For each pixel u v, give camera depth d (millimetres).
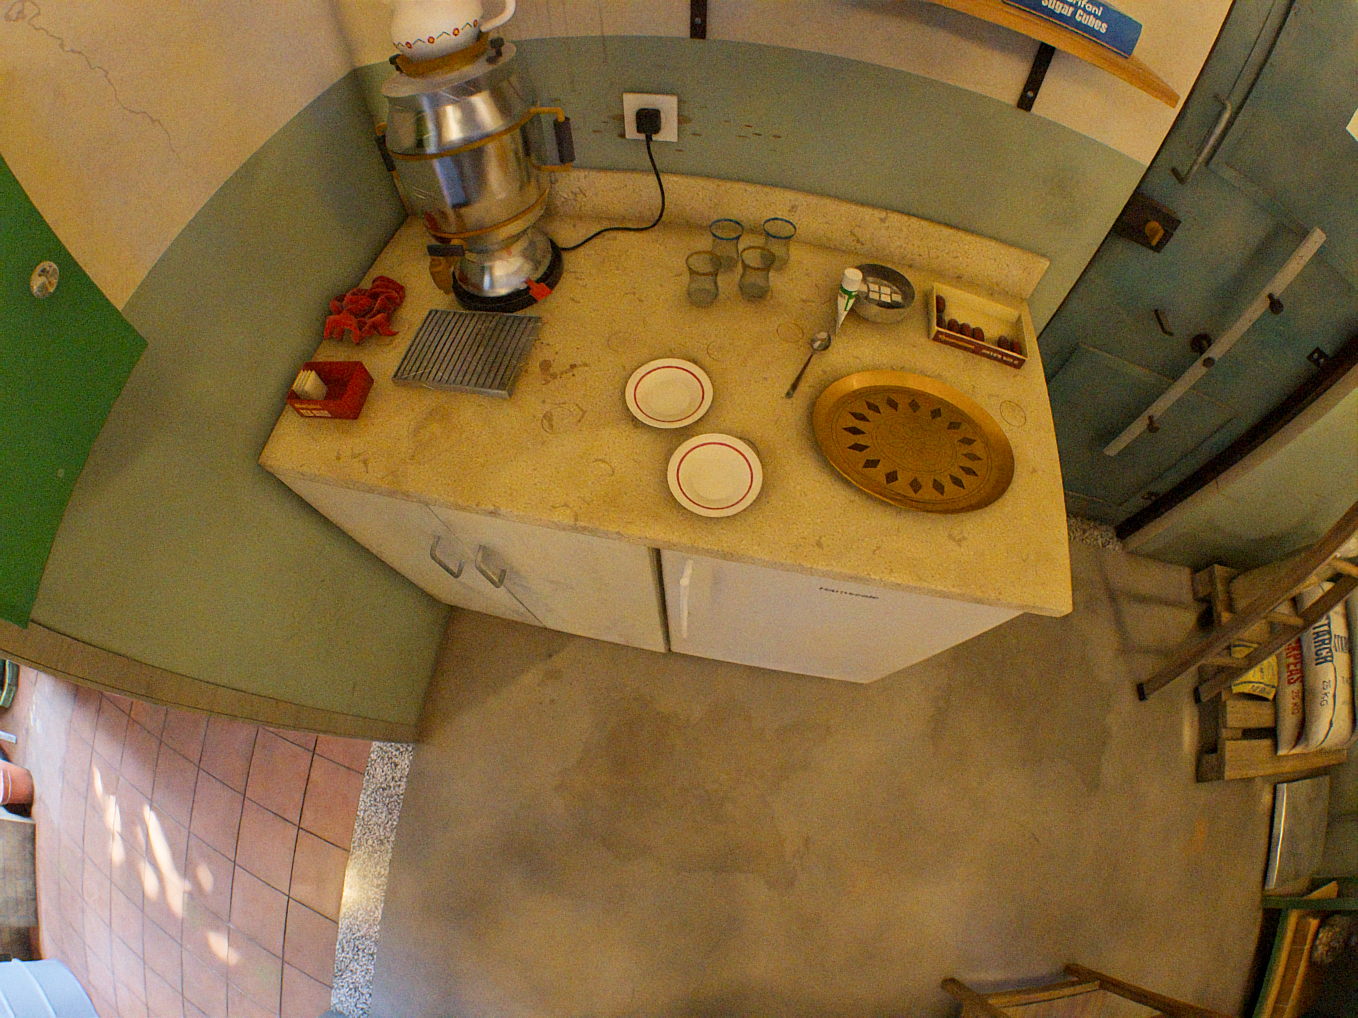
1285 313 665
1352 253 433
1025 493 692
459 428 721
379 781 1326
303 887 1170
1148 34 346
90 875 1002
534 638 1507
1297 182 420
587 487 686
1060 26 333
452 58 443
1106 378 1071
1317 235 442
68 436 289
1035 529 671
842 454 705
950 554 656
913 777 1358
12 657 274
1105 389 1104
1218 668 1332
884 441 714
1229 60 332
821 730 1416
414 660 1341
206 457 597
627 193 844
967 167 668
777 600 858
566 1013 1087
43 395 249
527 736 1400
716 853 1286
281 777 1301
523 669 1472
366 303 780
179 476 550
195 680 602
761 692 1457
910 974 1126
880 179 736
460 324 780
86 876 993
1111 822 1260
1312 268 536
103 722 1281
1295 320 661
